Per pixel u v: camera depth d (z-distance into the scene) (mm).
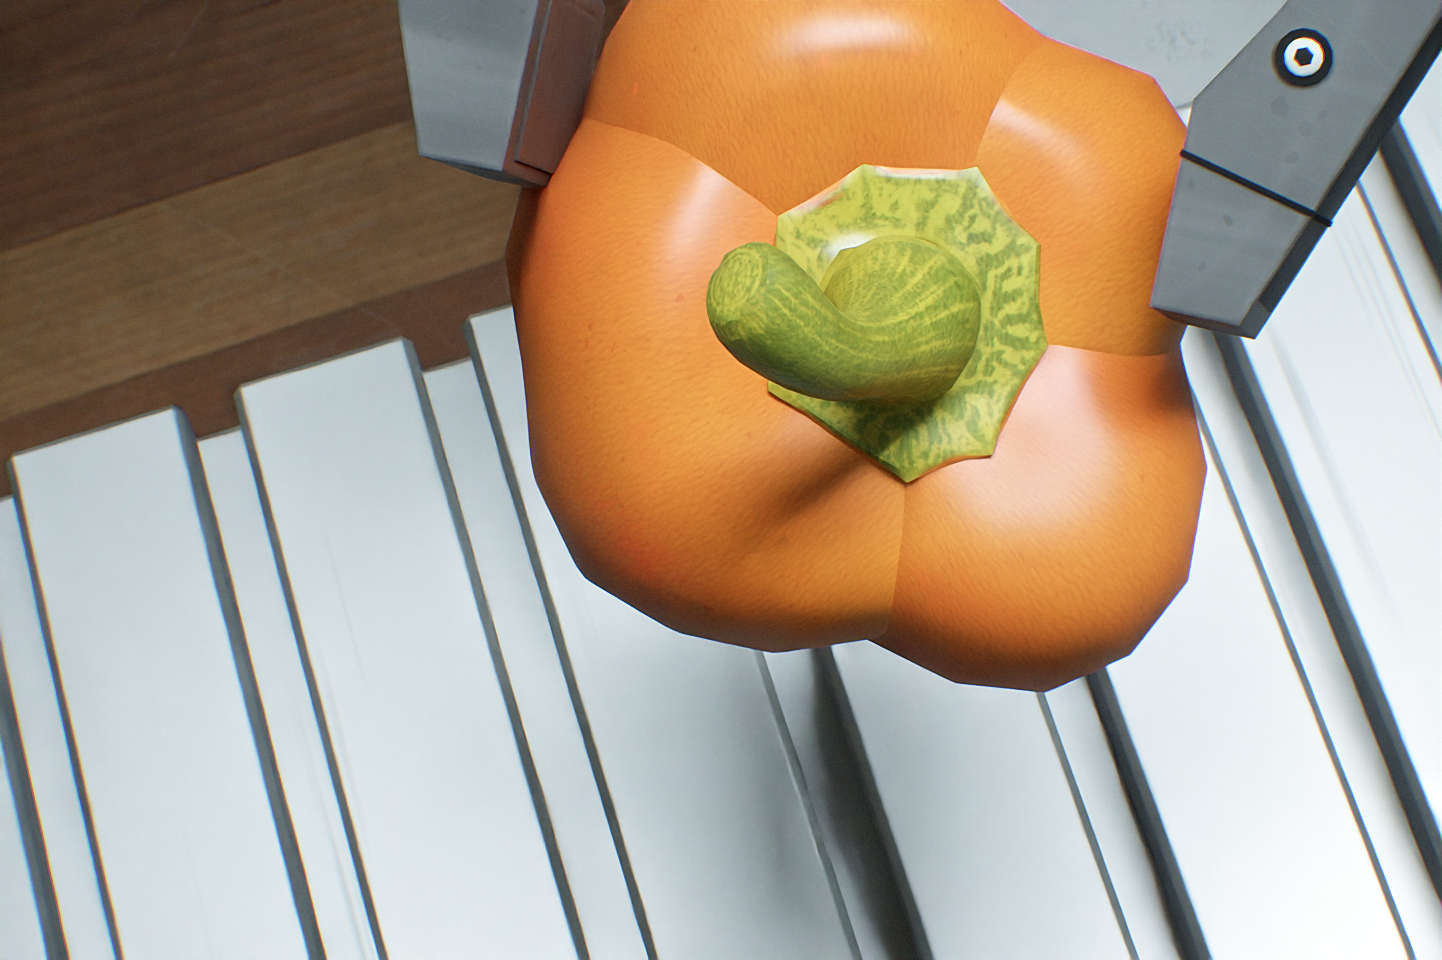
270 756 523
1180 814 503
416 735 519
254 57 1457
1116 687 513
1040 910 498
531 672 535
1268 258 336
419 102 354
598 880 519
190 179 1433
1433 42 356
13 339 1406
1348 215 544
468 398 557
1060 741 511
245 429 545
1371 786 515
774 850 506
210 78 1454
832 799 521
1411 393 530
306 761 531
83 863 527
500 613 540
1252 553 521
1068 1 871
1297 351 534
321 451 541
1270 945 493
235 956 506
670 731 516
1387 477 524
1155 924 508
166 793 518
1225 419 544
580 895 518
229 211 1424
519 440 539
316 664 525
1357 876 496
